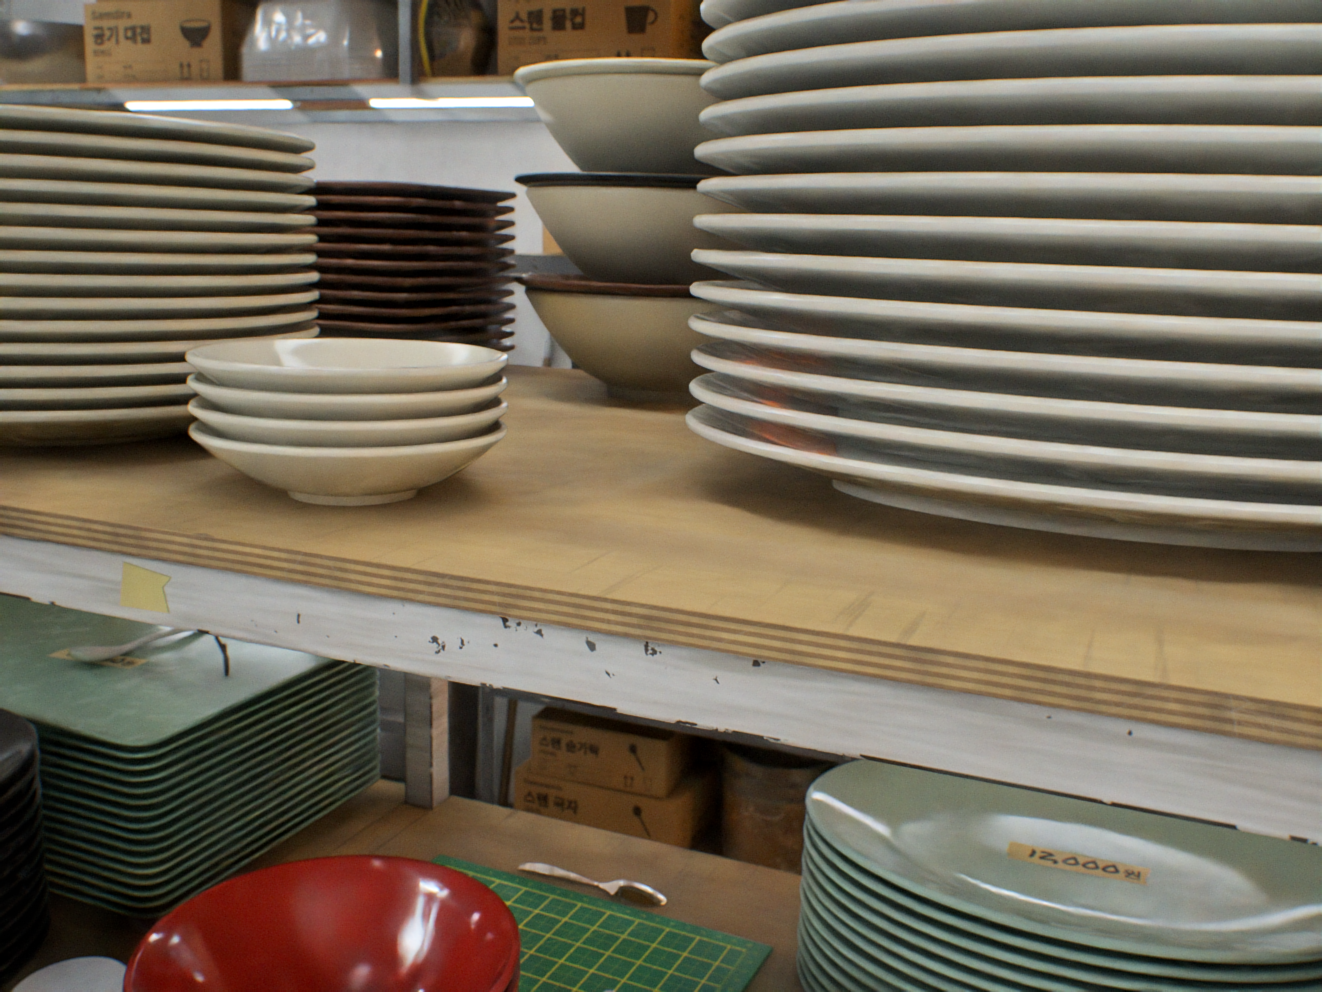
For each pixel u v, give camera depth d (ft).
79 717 3.134
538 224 10.087
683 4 8.167
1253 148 1.289
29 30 9.900
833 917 2.619
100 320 1.860
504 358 1.684
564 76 2.546
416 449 1.545
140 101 9.376
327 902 2.281
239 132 1.913
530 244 10.147
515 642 1.356
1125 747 1.123
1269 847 2.679
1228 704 1.055
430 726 3.691
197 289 1.910
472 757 10.392
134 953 1.986
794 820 8.810
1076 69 1.366
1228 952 2.211
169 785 2.976
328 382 1.497
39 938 2.740
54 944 2.974
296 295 2.098
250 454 1.527
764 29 1.571
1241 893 2.540
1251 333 1.306
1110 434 1.460
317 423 1.500
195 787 3.164
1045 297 1.431
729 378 2.010
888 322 1.509
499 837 3.575
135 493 1.679
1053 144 1.346
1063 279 1.355
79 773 3.081
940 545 1.540
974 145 1.388
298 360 1.824
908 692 1.193
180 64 9.580
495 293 3.209
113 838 3.026
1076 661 1.121
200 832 3.088
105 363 1.879
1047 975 2.339
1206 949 2.230
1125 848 2.715
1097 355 1.479
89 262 1.790
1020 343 1.477
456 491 1.763
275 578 1.435
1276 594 1.368
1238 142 1.278
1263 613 1.293
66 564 1.600
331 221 2.898
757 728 1.262
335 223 2.907
